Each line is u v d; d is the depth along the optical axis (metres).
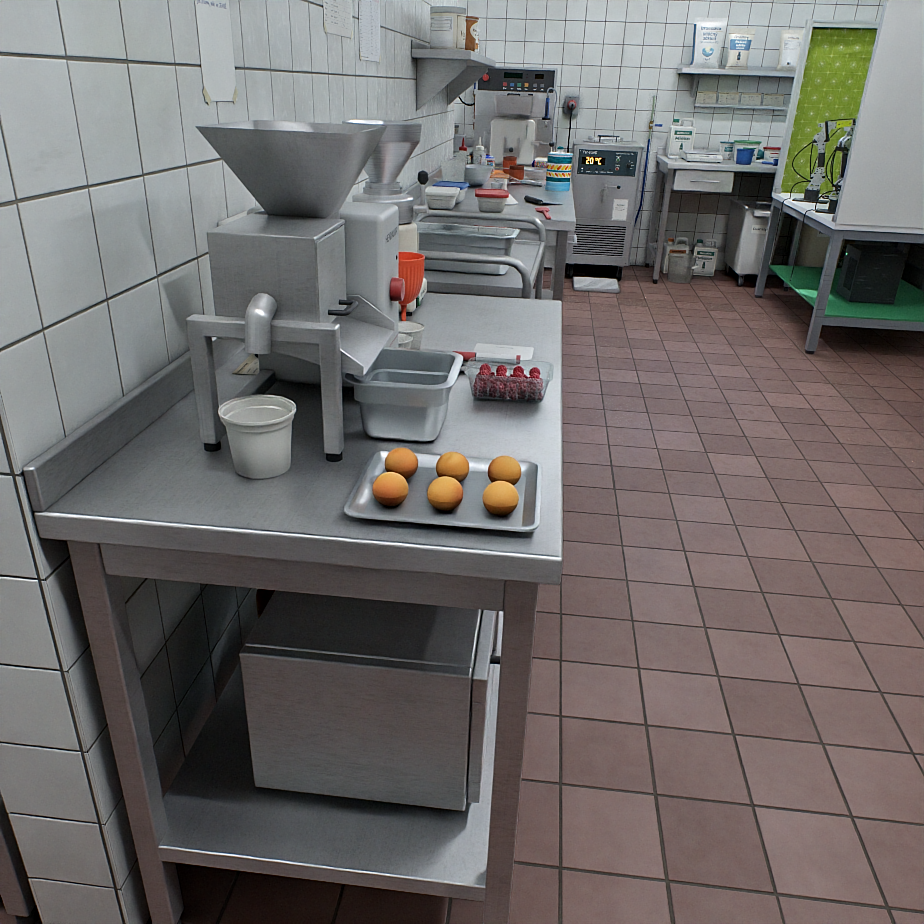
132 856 1.287
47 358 0.963
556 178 3.783
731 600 2.285
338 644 1.221
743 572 2.421
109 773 1.191
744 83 5.948
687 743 1.777
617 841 1.540
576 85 6.082
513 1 5.884
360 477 1.029
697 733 1.806
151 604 1.284
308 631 1.248
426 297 1.966
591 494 2.854
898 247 5.442
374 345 1.189
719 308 5.391
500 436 1.201
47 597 1.005
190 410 1.255
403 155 1.701
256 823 1.271
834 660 2.057
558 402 1.339
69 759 1.135
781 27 5.765
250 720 1.254
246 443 1.018
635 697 1.907
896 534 2.665
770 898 1.441
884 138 3.967
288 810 1.296
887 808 1.633
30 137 0.900
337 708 1.222
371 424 1.155
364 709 1.216
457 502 0.967
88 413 1.060
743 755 1.751
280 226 1.056
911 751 1.780
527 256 2.637
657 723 1.831
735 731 1.816
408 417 1.142
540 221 2.997
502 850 1.141
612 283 5.864
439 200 3.082
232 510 0.970
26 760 1.146
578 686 1.935
